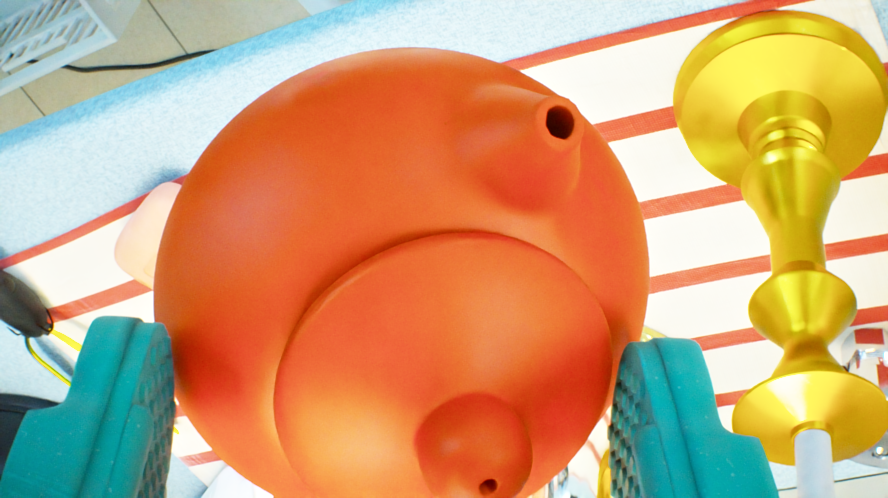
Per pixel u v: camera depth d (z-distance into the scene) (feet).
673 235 1.732
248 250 0.552
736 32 1.424
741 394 1.984
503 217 0.552
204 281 0.565
